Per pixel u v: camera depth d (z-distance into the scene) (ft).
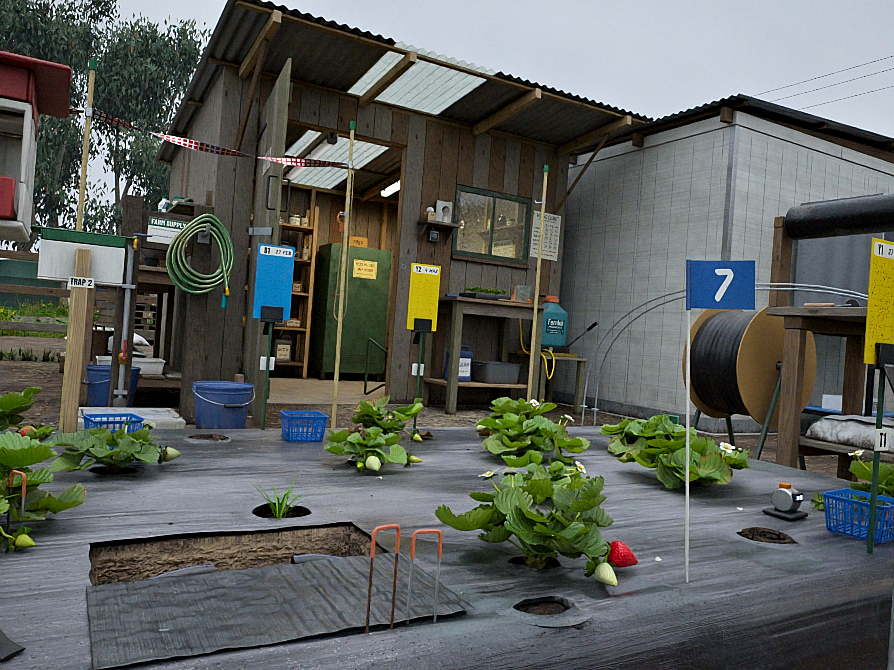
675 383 17.360
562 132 19.019
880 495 4.023
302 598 2.413
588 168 20.818
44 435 4.447
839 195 18.459
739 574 3.093
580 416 18.006
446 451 5.643
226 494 3.791
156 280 13.647
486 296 16.974
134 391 12.715
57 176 154.395
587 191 20.788
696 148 17.273
